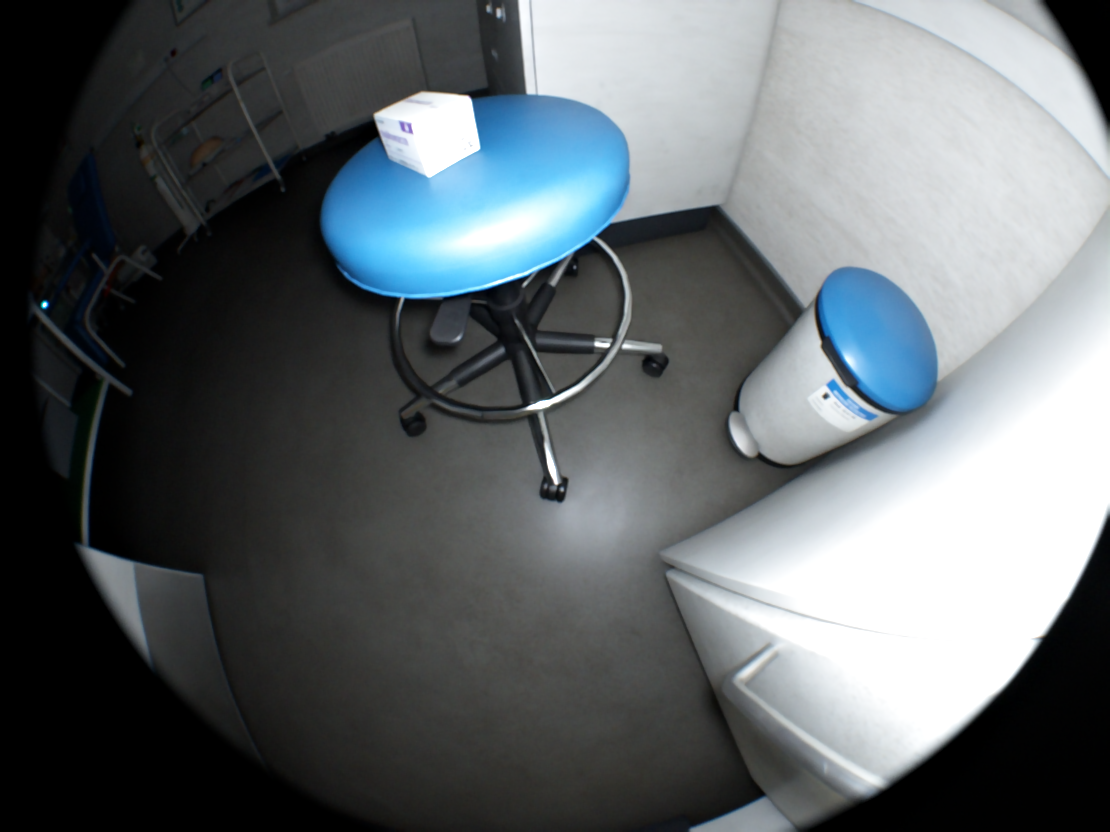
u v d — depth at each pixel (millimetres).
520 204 228
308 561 422
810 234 650
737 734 184
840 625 91
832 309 361
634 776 188
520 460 603
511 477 583
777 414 490
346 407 649
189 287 931
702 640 284
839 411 363
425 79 1537
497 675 345
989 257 243
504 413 411
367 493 539
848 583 103
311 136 1528
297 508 489
